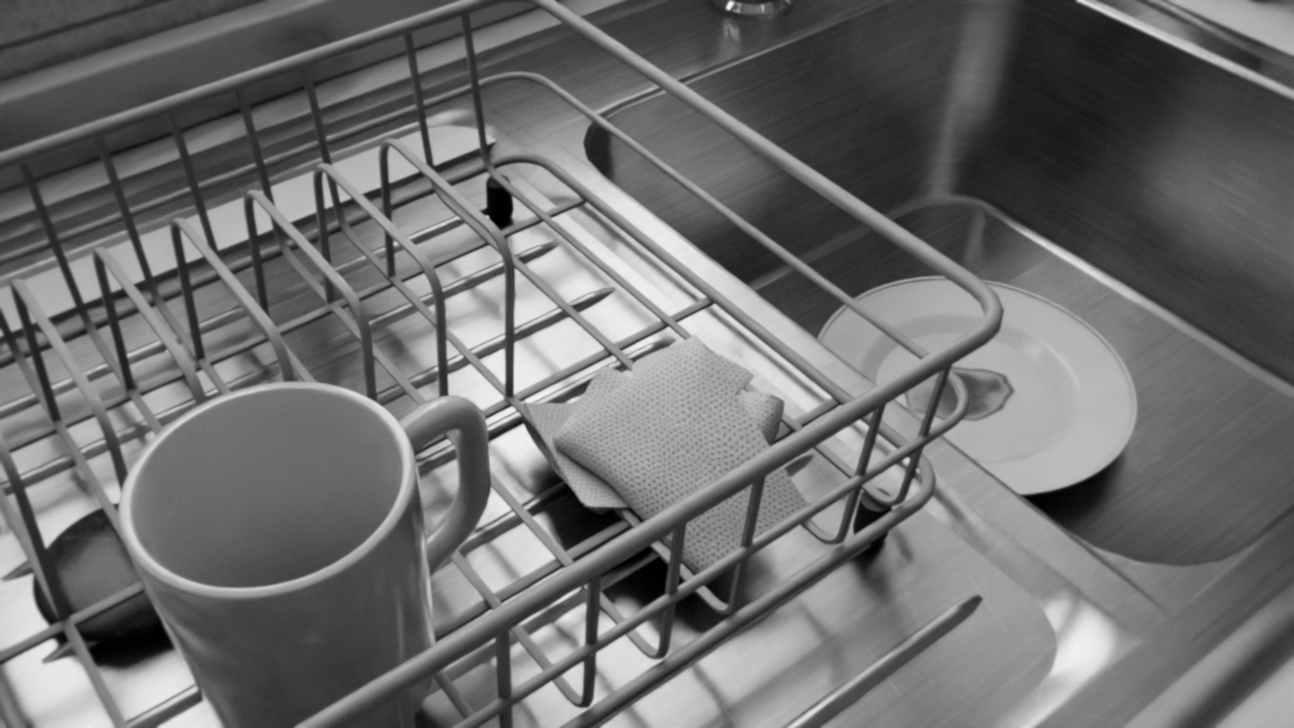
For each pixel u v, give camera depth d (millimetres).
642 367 511
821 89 806
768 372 555
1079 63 823
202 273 609
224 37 677
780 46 763
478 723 353
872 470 421
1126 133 814
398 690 314
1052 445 736
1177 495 723
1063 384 778
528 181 664
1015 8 842
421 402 508
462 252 585
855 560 481
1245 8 797
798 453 373
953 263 435
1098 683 434
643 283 603
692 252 610
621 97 715
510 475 513
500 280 605
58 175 662
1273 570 469
